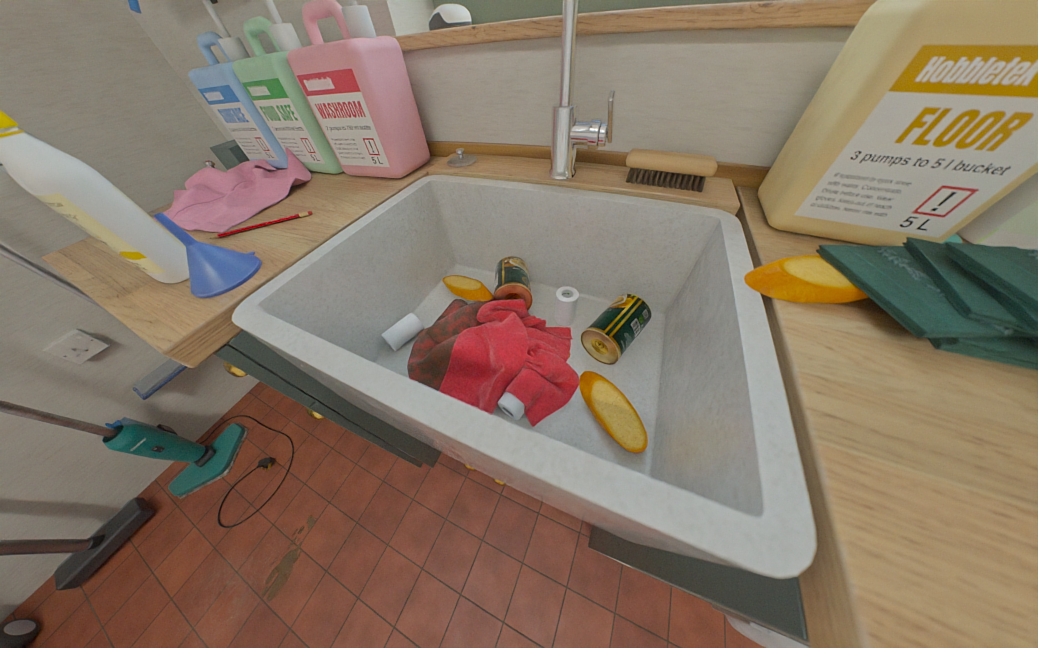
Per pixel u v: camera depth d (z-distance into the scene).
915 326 0.197
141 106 0.759
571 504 0.232
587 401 0.425
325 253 0.377
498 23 0.411
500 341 0.441
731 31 0.333
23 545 0.655
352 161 0.547
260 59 0.452
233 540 0.857
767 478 0.161
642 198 0.423
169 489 0.945
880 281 0.229
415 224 0.532
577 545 0.811
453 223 0.601
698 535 0.146
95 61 0.666
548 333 0.506
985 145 0.213
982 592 0.118
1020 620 0.111
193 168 0.900
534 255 0.576
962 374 0.194
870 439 0.170
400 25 0.495
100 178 0.274
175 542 0.856
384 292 0.503
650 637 0.664
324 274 0.384
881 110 0.227
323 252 0.378
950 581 0.122
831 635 0.126
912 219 0.268
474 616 0.715
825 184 0.281
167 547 0.847
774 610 0.161
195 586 0.777
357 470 0.998
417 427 0.256
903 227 0.276
